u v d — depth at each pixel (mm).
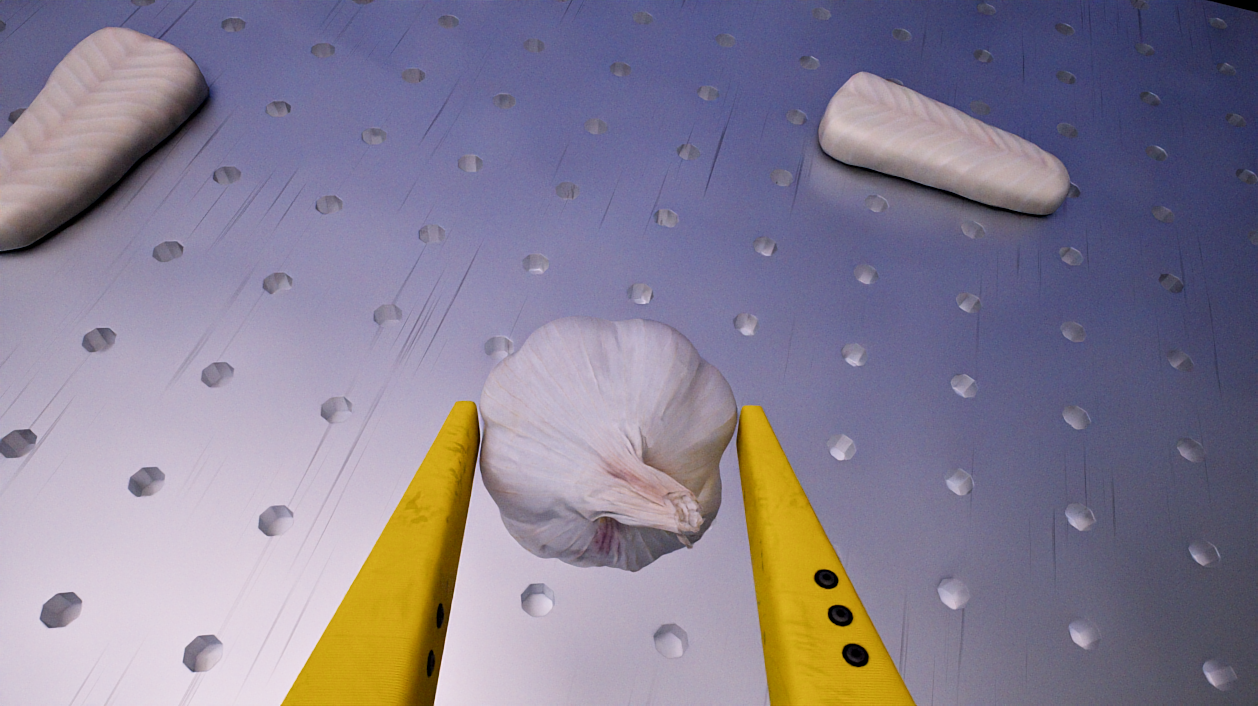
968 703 308
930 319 404
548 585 314
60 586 295
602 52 483
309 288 373
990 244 435
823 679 112
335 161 415
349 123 430
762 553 134
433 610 123
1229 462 379
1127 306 423
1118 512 358
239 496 319
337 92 441
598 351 146
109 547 304
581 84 466
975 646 320
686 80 478
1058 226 448
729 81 482
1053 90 510
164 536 308
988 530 347
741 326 402
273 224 390
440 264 389
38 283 359
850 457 366
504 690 293
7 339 344
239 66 443
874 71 502
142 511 312
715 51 495
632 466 137
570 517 145
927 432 369
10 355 340
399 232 396
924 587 330
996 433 373
